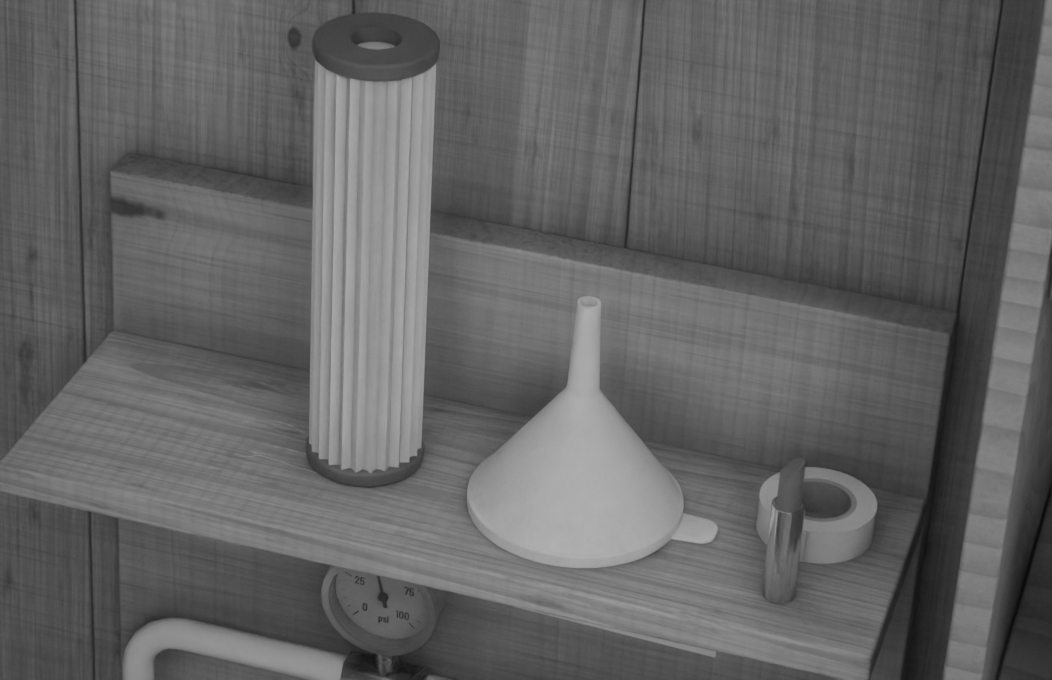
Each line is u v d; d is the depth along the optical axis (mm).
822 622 1514
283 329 1688
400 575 1553
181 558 1791
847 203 1577
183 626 1782
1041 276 1258
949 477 1640
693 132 1584
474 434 1647
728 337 1605
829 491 1591
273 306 1683
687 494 1607
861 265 1593
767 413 1621
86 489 1587
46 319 1770
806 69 1547
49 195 1726
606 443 1550
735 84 1563
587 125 1601
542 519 1545
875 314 1579
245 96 1655
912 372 1582
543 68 1592
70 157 1709
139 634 1794
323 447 1598
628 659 1729
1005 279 1264
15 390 1803
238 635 1776
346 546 1554
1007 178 1543
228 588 1791
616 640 1725
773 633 1504
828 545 1553
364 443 1587
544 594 1532
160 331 1715
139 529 1790
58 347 1778
